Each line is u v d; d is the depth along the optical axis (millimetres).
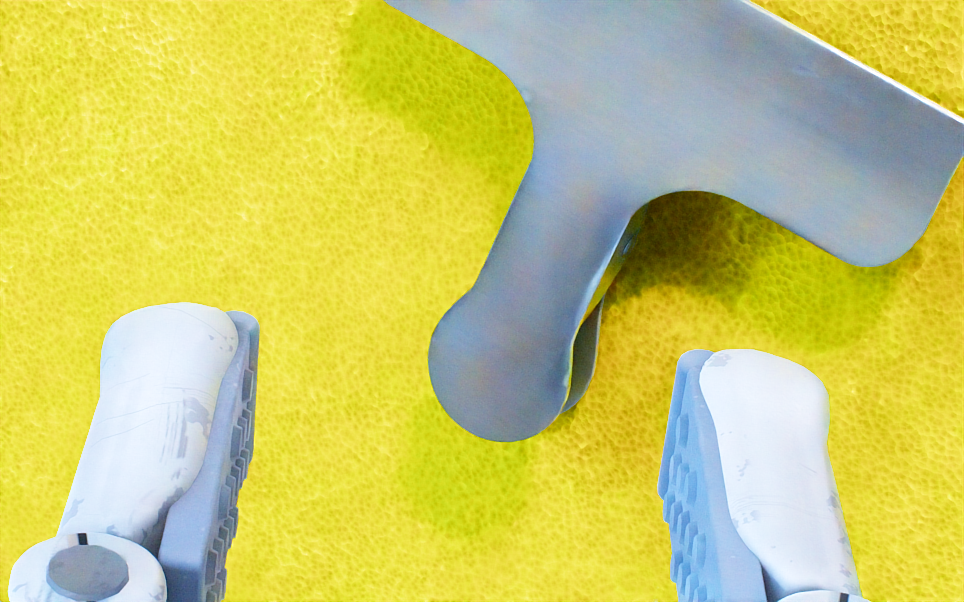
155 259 354
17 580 182
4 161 360
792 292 315
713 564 195
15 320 367
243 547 362
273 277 346
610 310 327
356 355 345
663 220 320
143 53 345
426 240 335
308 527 356
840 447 319
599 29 309
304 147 338
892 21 299
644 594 337
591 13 309
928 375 311
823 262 313
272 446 355
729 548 195
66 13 348
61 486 373
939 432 313
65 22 348
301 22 333
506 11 312
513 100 324
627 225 310
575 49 310
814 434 210
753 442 206
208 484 196
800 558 194
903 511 318
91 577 183
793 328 317
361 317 343
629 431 331
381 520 351
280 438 354
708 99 305
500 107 325
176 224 350
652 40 307
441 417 342
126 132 349
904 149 298
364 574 355
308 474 354
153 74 345
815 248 312
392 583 353
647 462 331
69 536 187
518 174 326
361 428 348
